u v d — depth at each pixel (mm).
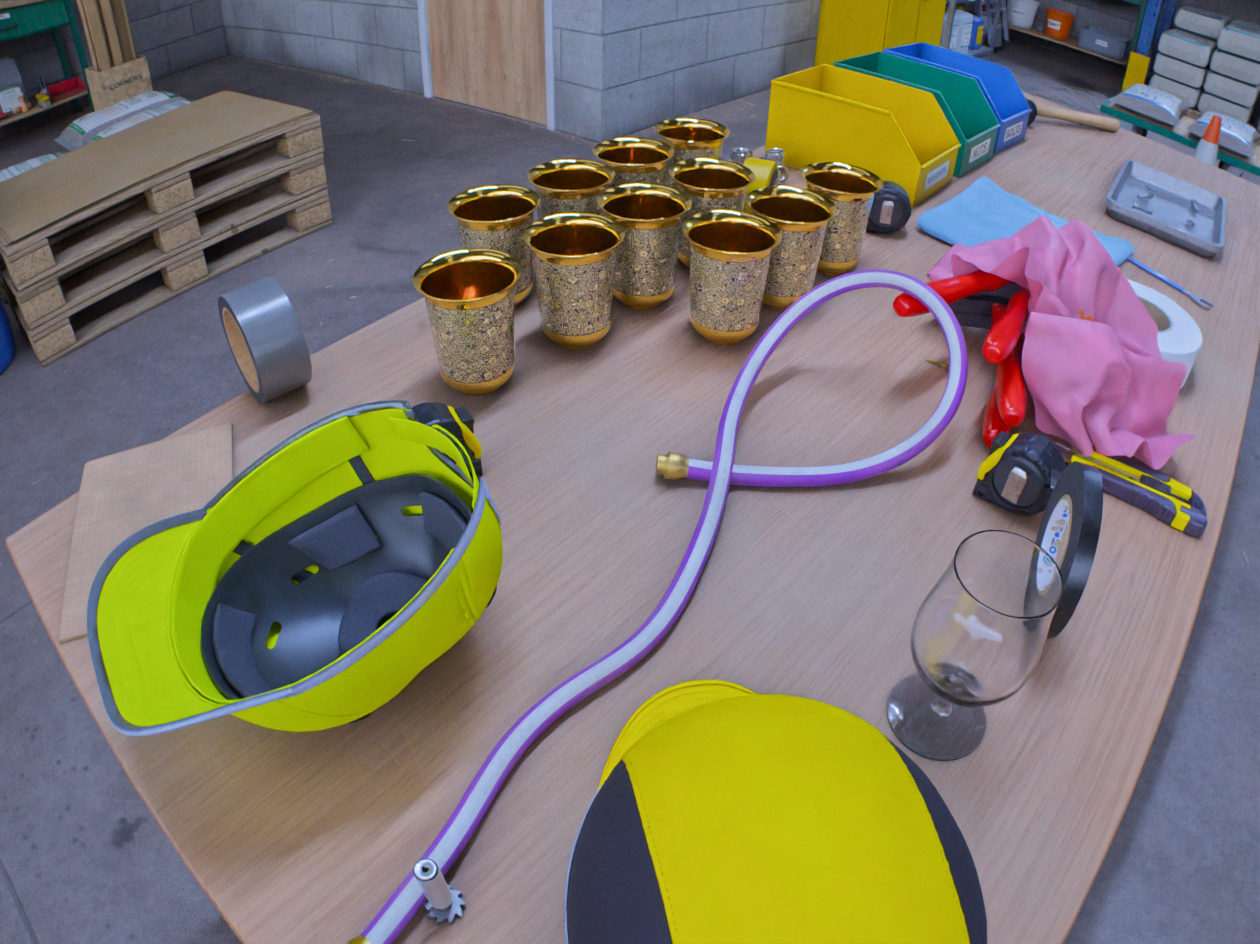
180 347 2306
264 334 650
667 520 618
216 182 2519
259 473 489
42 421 2036
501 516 616
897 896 273
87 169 2381
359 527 522
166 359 2259
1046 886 405
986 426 683
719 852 288
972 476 662
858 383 754
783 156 1090
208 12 5085
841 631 544
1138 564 590
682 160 941
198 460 650
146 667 404
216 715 352
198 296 2537
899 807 305
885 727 488
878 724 490
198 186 2560
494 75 3740
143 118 2939
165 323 2413
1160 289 949
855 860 281
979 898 303
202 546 470
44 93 4255
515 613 549
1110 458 661
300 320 2408
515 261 685
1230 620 1602
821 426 705
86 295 2260
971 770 464
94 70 3383
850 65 1238
